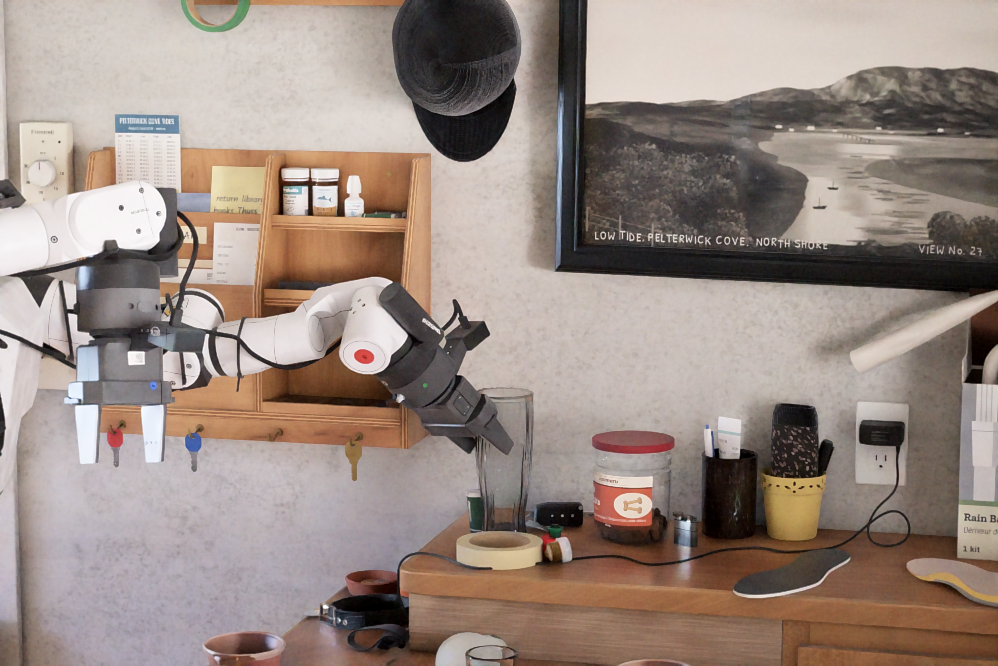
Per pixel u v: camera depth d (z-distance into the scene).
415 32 3.149
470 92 3.152
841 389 3.199
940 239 3.090
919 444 3.183
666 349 3.253
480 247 3.299
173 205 2.514
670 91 3.150
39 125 3.415
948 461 3.177
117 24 3.388
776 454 3.167
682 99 3.148
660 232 3.183
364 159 3.317
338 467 3.400
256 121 3.356
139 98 3.396
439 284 3.322
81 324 2.459
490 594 2.971
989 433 3.031
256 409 3.292
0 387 2.763
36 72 3.430
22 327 2.812
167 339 2.404
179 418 3.324
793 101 3.111
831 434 3.212
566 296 3.278
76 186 3.440
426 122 3.286
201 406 3.317
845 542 3.126
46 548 3.537
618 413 3.283
